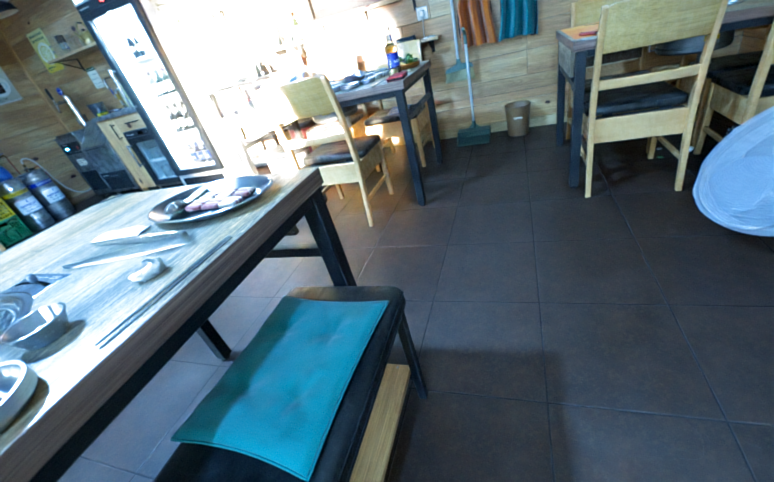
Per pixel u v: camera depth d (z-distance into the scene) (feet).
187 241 1.872
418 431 3.125
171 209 2.311
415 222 6.405
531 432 2.896
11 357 1.336
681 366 3.065
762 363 2.922
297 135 9.200
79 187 14.742
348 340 2.138
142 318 1.356
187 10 9.687
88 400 1.145
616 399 2.959
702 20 4.110
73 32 11.577
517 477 2.645
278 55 9.766
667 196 5.288
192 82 9.790
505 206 6.151
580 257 4.581
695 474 2.406
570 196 5.936
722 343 3.153
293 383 1.969
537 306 4.044
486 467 2.752
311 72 10.301
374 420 2.837
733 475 2.348
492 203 6.349
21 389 1.053
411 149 6.238
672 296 3.718
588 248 4.695
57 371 1.193
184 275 1.566
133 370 1.284
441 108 9.944
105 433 3.906
